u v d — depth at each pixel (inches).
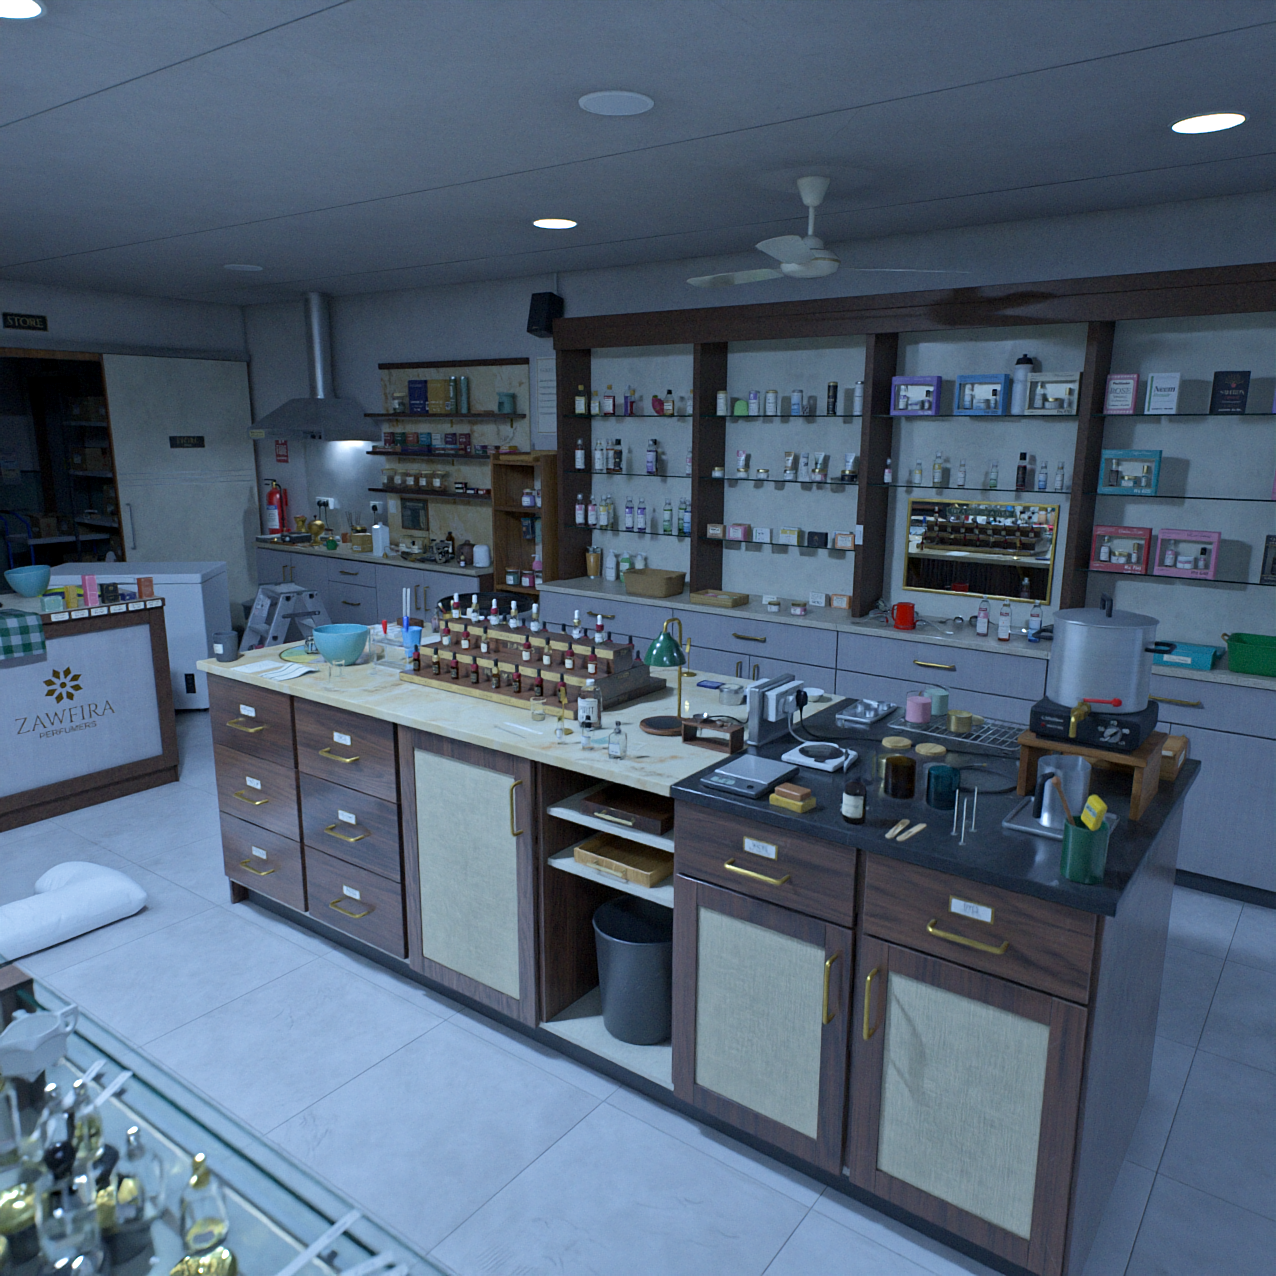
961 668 163.72
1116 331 157.18
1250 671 141.17
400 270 219.74
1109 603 83.27
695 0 78.44
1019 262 164.32
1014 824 81.88
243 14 82.03
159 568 238.42
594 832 110.98
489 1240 85.88
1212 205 147.59
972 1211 80.68
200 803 182.35
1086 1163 77.82
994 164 127.89
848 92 100.01
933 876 77.29
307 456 285.32
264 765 131.66
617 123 110.45
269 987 123.58
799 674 181.99
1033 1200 77.14
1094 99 102.55
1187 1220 88.79
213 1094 104.23
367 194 146.08
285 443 290.53
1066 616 84.89
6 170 135.21
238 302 283.71
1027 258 163.50
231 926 138.34
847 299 170.85
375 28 84.49
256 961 129.46
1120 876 73.05
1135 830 81.28
